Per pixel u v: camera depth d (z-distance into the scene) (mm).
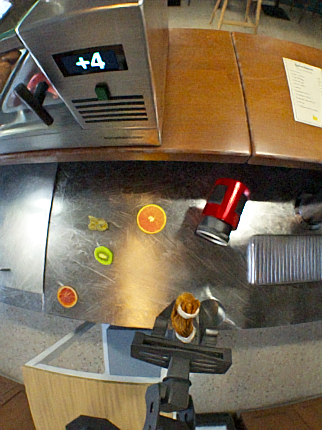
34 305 473
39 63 169
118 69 190
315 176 532
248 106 381
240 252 494
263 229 504
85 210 527
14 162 398
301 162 362
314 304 455
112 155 379
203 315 319
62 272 493
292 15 2027
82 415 409
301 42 1863
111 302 475
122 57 175
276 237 475
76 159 395
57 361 1212
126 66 186
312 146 358
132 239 508
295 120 372
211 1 2069
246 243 498
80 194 537
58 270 494
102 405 421
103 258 489
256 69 405
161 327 282
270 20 1965
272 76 400
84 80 203
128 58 177
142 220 512
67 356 1223
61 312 469
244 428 880
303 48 429
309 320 446
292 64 410
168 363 259
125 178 543
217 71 403
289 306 458
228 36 435
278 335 1224
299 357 1173
